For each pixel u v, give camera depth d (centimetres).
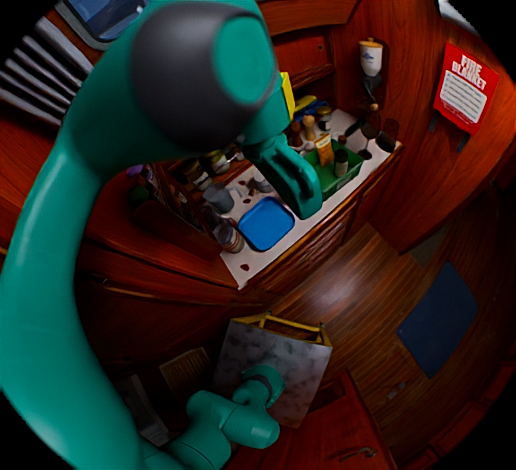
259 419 26.2
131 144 6.6
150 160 8.8
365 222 125.3
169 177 54.4
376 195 85.4
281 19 26.7
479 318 57.1
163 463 5.6
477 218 88.8
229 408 28.8
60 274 7.6
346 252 135.7
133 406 111.3
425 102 35.3
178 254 36.9
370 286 118.5
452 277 88.5
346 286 125.4
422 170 58.7
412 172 65.7
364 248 131.5
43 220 6.6
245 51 5.6
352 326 111.4
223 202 78.2
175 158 8.6
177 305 44.4
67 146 7.6
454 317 74.3
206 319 69.3
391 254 121.0
